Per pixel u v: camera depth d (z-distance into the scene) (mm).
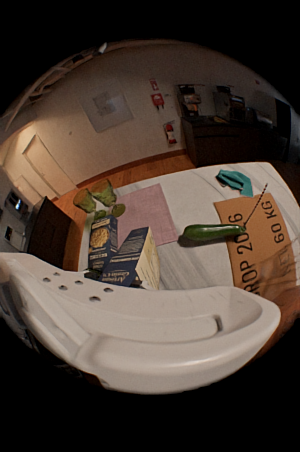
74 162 2290
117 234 452
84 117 1464
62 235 1923
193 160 2078
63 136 1659
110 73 730
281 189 323
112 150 2237
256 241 288
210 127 1335
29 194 2344
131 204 521
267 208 321
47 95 559
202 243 356
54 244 1669
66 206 2731
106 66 532
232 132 1320
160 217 446
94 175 2713
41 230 1437
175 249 372
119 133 1933
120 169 2654
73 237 2047
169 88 1149
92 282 69
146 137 2067
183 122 1663
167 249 380
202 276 303
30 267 51
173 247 378
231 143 1509
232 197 403
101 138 1957
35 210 1531
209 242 350
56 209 1877
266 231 286
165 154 2406
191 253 350
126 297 56
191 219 411
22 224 1372
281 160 1527
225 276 277
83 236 511
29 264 54
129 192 571
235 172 429
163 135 2041
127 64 589
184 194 475
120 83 996
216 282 278
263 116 808
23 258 58
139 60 517
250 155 1624
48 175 2462
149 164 2531
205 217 398
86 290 54
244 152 1603
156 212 463
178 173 550
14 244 969
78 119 1458
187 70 695
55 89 545
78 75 507
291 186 1137
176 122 1788
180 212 438
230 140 1463
